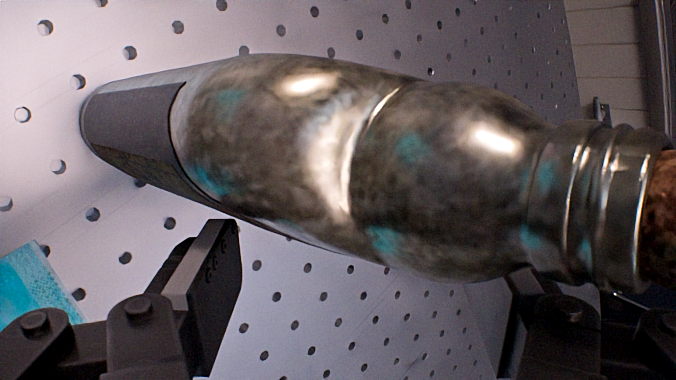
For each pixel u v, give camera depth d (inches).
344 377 12.07
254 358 10.03
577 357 2.66
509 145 2.87
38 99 6.61
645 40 20.01
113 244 7.70
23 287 6.75
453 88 3.29
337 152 3.33
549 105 17.93
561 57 18.21
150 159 4.42
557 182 2.54
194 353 3.60
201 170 3.53
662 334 2.78
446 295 14.74
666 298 123.70
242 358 9.82
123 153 5.14
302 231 3.52
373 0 10.91
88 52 7.00
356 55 10.80
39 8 6.40
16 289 6.68
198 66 4.13
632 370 2.81
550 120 18.16
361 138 3.39
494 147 2.88
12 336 2.84
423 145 3.03
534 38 16.46
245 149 3.25
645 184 2.26
